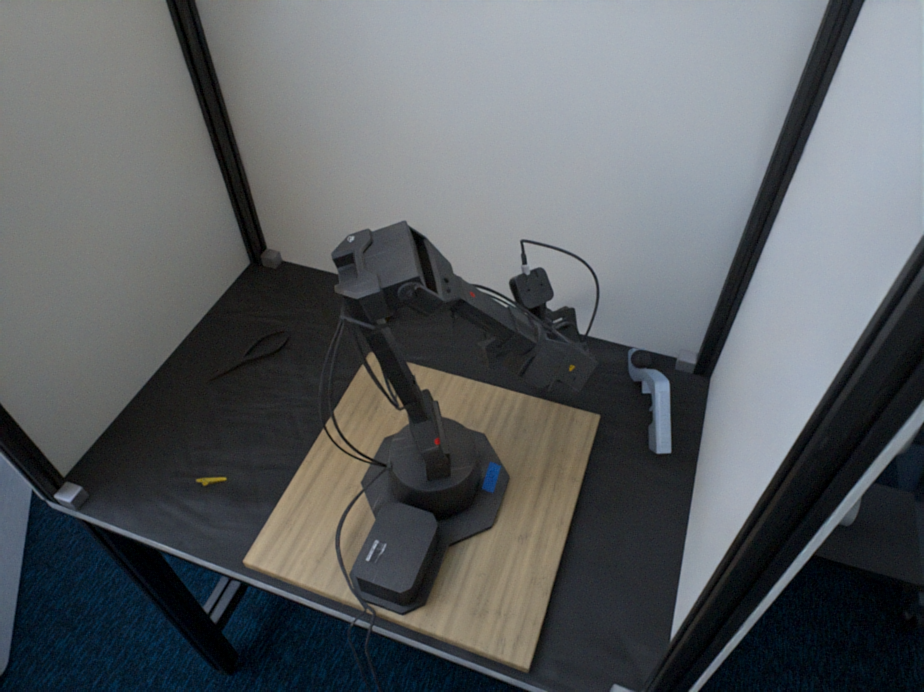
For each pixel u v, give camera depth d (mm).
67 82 877
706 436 1021
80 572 1809
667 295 1096
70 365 998
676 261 1043
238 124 1159
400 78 986
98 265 1001
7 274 864
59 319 959
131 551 1146
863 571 1596
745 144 877
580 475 1011
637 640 866
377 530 897
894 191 445
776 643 1661
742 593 516
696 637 581
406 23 922
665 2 792
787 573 464
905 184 427
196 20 1026
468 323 1250
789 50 782
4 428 889
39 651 1674
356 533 953
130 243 1051
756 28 778
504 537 946
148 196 1062
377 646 1670
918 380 314
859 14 706
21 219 863
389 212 1181
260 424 1103
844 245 532
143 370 1151
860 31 680
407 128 1043
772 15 763
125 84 966
